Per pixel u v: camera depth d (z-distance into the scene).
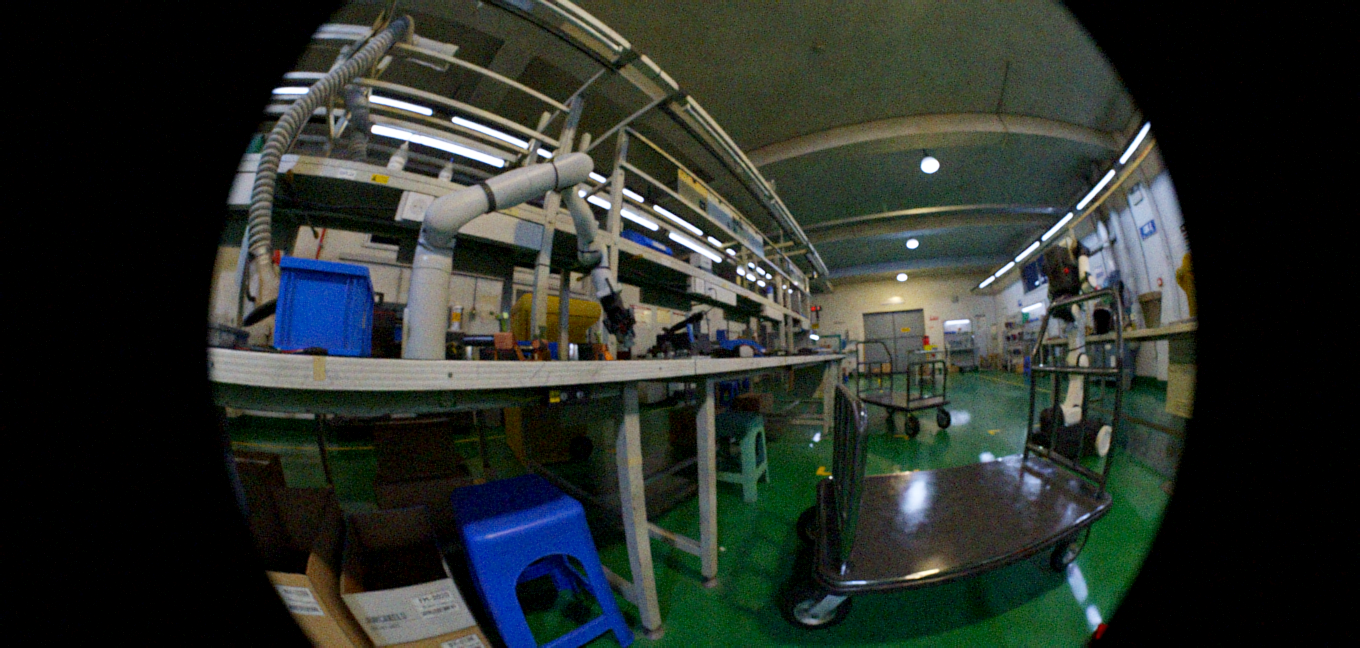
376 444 0.577
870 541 0.554
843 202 4.324
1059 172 1.426
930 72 1.327
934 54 1.091
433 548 0.439
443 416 1.033
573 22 0.476
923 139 2.077
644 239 1.295
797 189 4.069
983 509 0.483
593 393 0.500
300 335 0.118
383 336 0.411
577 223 0.808
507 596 0.311
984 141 1.667
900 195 3.779
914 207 4.059
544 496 0.534
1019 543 0.271
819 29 1.284
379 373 0.171
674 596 0.704
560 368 0.383
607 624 0.454
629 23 1.289
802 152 2.810
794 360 1.370
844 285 9.995
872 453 1.914
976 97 1.314
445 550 0.523
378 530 0.308
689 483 1.711
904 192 3.663
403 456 0.678
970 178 2.736
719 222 1.818
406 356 0.341
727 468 1.837
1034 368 0.640
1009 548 0.281
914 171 3.050
